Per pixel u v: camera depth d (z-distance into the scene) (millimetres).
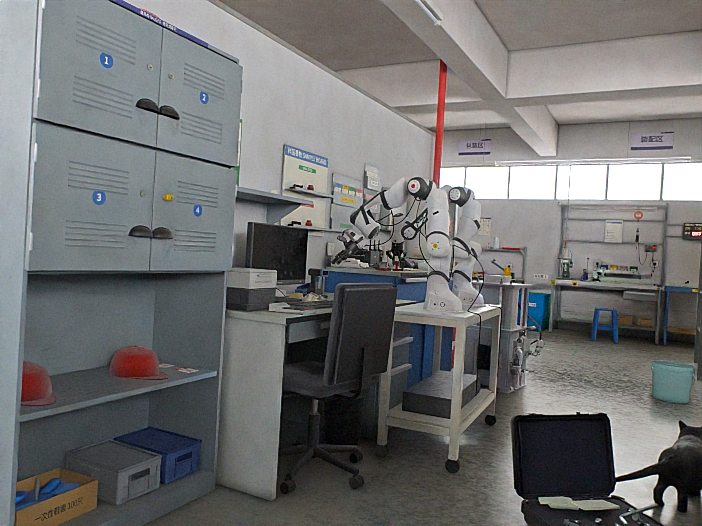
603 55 5716
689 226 8308
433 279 2959
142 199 1960
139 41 1912
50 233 1672
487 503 2433
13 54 1668
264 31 3177
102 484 2077
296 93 3491
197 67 2153
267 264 2877
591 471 2397
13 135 1660
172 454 2256
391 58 6592
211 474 2386
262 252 2836
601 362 6204
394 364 3353
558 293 9123
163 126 2024
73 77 1708
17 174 1648
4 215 1673
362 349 2476
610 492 2396
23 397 1785
